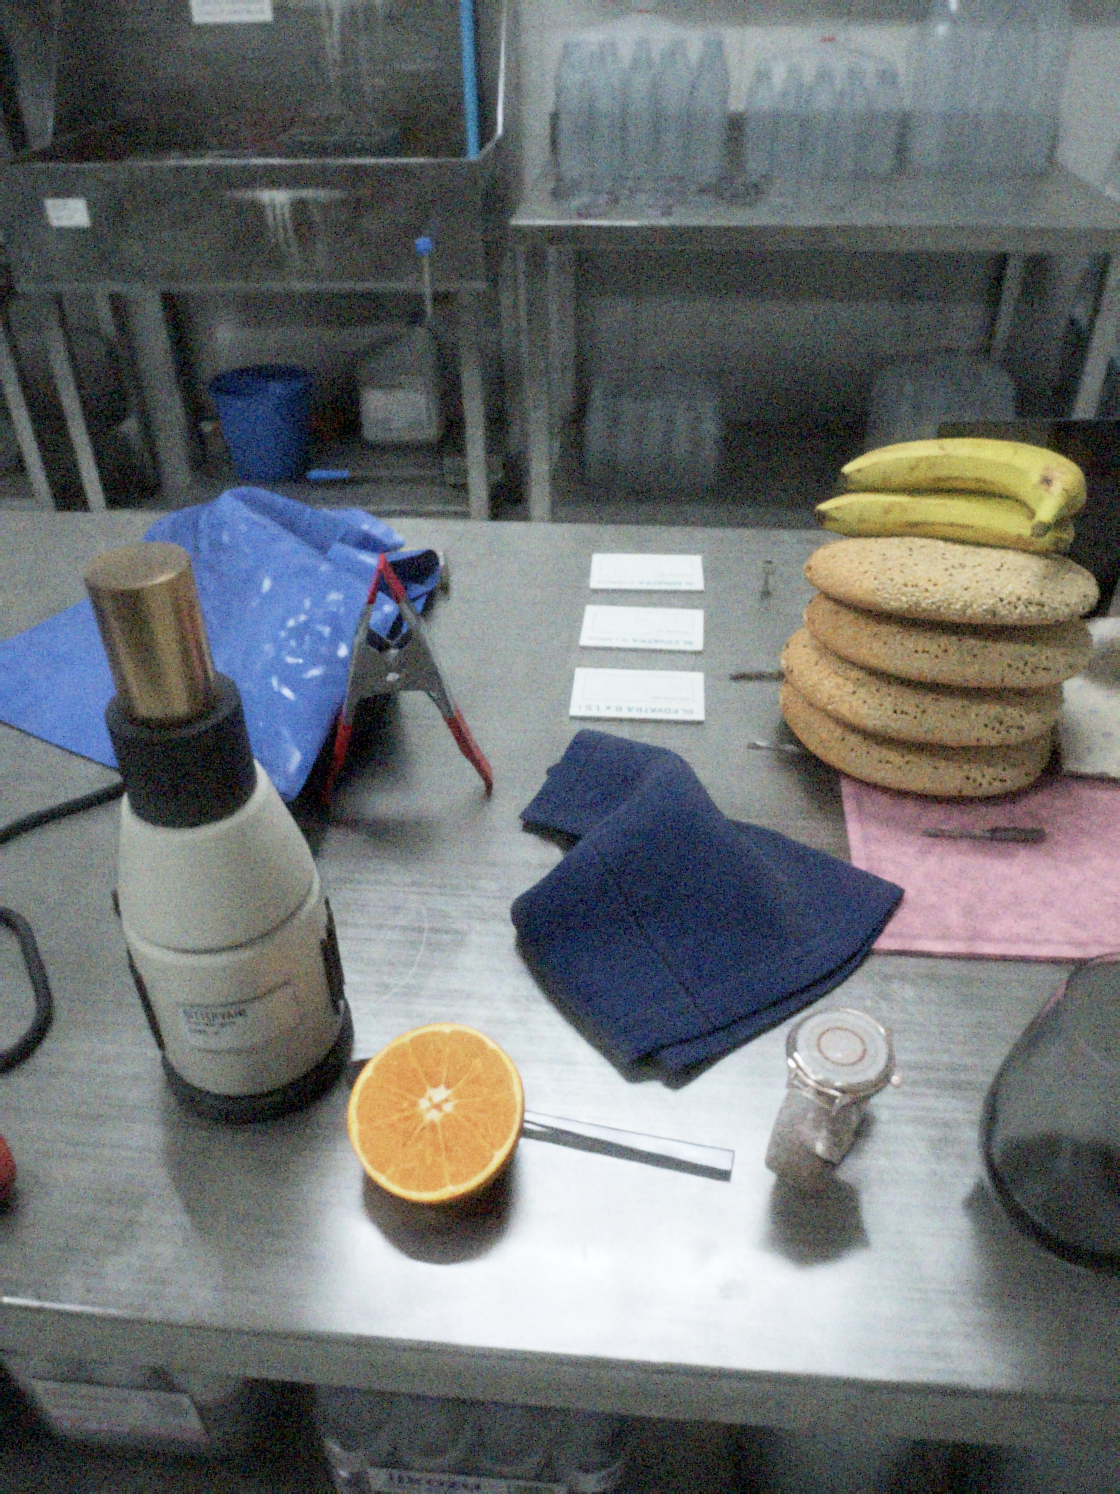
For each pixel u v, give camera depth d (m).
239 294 2.720
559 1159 0.475
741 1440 0.870
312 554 0.713
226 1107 0.485
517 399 2.738
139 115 2.483
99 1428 0.885
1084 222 1.853
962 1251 0.438
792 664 0.677
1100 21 2.228
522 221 1.904
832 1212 0.453
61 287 2.138
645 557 0.903
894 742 0.647
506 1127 0.448
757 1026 0.524
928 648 0.606
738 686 0.758
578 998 0.526
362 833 0.645
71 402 2.295
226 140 2.499
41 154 2.185
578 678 0.764
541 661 0.788
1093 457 0.720
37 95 2.462
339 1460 0.827
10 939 0.582
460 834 0.643
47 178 2.023
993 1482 0.804
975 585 0.591
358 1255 0.442
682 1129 0.485
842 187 2.100
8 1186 0.455
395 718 0.736
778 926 0.559
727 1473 0.899
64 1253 0.443
